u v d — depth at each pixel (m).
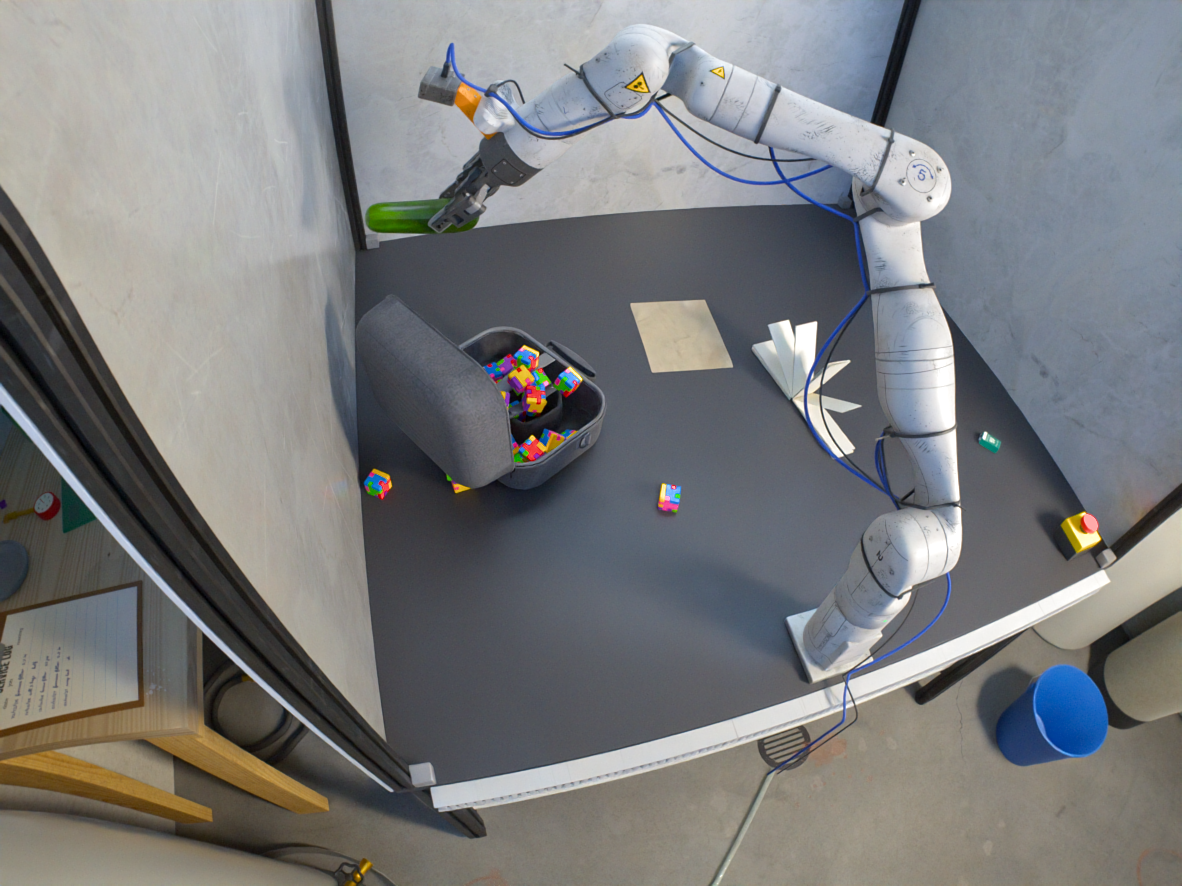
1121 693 1.622
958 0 1.181
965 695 1.785
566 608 0.998
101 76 0.272
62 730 0.759
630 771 0.887
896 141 0.604
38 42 0.226
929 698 1.708
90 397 0.213
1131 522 1.045
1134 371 0.999
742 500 1.140
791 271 1.568
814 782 1.629
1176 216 0.859
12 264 0.166
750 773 1.646
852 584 0.809
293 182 0.815
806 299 1.503
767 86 0.607
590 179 1.574
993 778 1.611
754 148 1.605
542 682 0.923
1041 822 1.516
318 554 0.707
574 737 0.875
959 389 1.356
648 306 1.442
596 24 1.257
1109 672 1.688
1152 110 0.860
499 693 0.908
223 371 0.471
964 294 1.452
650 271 1.524
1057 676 1.614
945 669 1.631
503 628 0.971
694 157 1.591
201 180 0.438
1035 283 1.216
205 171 0.447
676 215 1.686
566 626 0.980
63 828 0.490
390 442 1.173
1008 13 1.070
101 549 0.955
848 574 0.823
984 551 1.095
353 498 1.018
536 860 1.477
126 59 0.300
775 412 1.273
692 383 1.306
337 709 0.524
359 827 1.484
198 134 0.428
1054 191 1.098
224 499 0.435
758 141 0.640
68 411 0.208
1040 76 1.045
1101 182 0.981
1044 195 1.127
